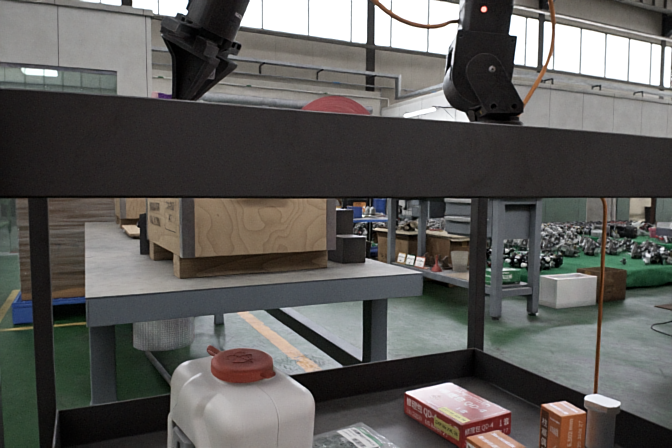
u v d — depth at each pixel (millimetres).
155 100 290
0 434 260
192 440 428
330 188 338
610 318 3317
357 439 696
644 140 460
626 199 12243
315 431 737
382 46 14099
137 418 721
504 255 4810
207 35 583
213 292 1038
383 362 879
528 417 788
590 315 3395
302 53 13180
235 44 655
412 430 743
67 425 684
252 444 410
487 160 390
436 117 12003
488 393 880
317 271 1249
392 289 1212
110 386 1115
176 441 445
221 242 1133
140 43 6515
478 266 951
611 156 444
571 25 16953
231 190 312
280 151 322
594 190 439
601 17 17415
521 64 16208
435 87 12541
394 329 2999
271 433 420
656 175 471
